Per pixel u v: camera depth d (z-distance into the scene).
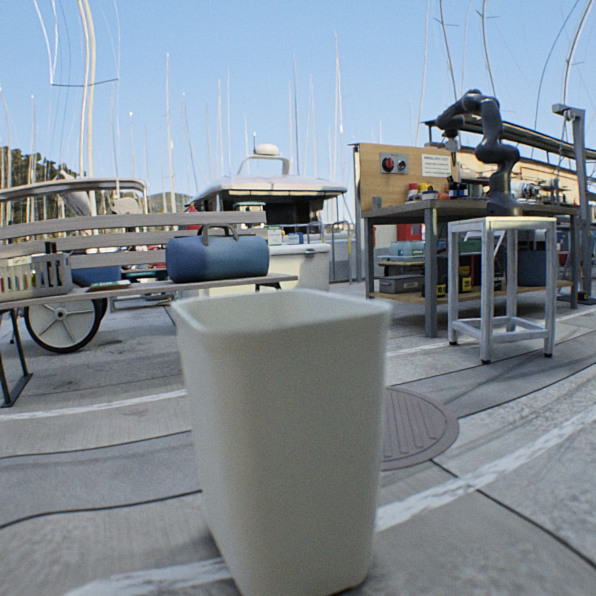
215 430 0.518
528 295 3.810
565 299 3.394
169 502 0.923
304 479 0.533
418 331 2.558
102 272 2.529
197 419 0.662
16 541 0.741
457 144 2.432
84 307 2.468
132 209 6.140
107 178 6.230
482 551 0.672
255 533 0.526
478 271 3.008
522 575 0.601
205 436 0.605
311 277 3.152
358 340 0.533
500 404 1.367
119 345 2.618
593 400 1.265
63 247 1.920
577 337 2.131
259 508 0.516
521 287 2.788
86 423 1.387
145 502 0.918
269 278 1.917
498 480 0.917
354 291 4.863
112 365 2.143
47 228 1.893
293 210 9.570
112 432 1.315
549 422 1.176
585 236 3.407
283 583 0.553
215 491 0.606
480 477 0.945
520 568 0.614
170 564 0.700
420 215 2.923
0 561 0.706
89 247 1.969
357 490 0.578
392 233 6.015
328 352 0.516
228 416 0.493
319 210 9.380
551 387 1.462
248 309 0.852
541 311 2.975
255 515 0.519
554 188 3.001
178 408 1.506
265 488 0.511
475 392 1.498
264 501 0.514
